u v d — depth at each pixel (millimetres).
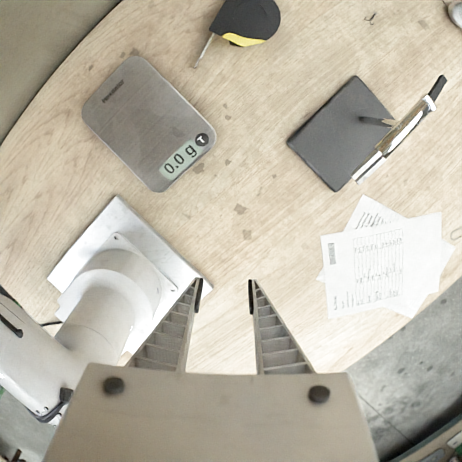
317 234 517
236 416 80
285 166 485
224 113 464
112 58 439
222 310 563
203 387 90
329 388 89
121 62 441
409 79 433
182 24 422
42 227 525
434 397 1608
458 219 501
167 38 429
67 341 343
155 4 411
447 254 522
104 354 347
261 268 537
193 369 607
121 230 508
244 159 484
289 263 533
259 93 453
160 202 507
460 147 462
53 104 460
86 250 521
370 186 490
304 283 544
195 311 184
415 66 426
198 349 591
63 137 477
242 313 564
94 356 333
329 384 91
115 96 440
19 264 550
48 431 1790
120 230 508
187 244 527
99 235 512
